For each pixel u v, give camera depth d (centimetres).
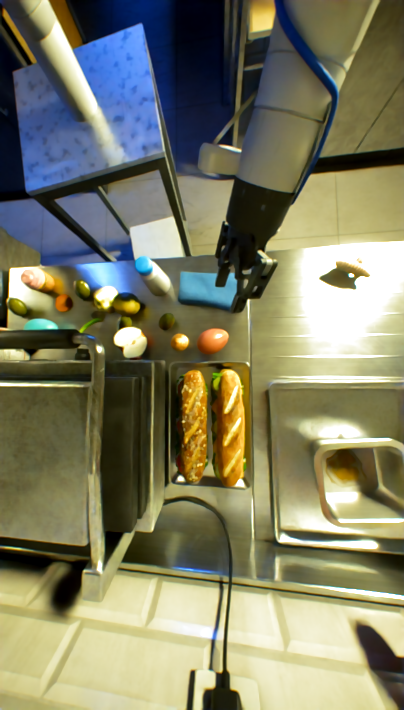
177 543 41.8
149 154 52.3
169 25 155.2
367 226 128.6
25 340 27.4
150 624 30.4
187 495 45.0
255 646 28.2
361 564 37.4
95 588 25.3
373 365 41.9
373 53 80.1
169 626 30.2
